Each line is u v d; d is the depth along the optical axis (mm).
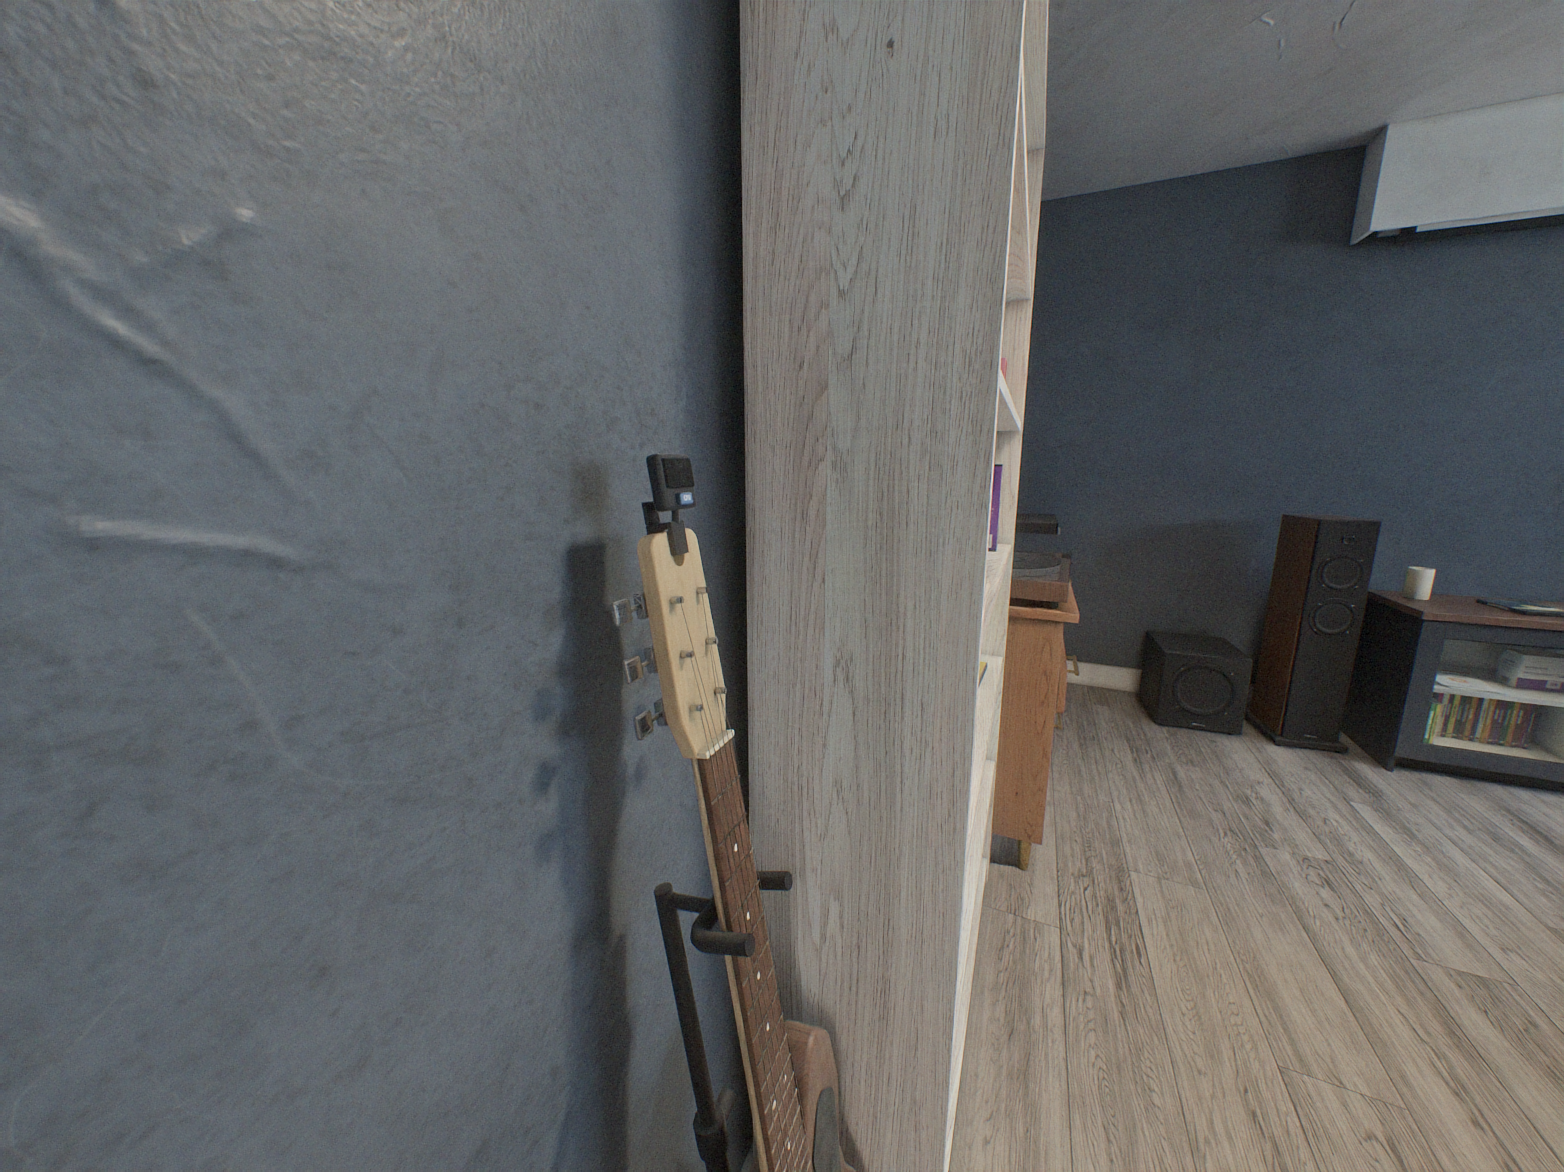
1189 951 1301
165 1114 234
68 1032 207
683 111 499
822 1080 573
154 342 214
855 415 560
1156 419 2578
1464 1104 989
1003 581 1364
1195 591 2628
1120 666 2811
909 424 540
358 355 278
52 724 198
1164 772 2060
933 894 613
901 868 624
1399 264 2174
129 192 205
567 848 437
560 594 410
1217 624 2614
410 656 313
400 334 295
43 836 199
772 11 528
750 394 603
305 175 253
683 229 512
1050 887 1498
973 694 558
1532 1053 1075
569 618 420
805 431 585
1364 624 2278
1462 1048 1085
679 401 527
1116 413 2638
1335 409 2320
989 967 1259
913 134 497
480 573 349
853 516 579
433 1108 347
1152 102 1908
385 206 284
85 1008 211
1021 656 1439
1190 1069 1046
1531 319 2059
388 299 288
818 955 692
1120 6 1509
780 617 634
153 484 217
